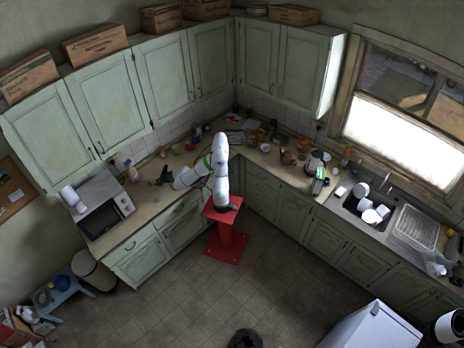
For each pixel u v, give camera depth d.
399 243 1.629
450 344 1.440
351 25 1.477
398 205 1.871
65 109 1.227
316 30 1.468
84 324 1.997
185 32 1.571
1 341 1.200
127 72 1.428
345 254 2.067
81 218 1.577
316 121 2.207
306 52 1.570
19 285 1.703
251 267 2.485
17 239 1.560
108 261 1.743
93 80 1.277
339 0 1.415
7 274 1.559
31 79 1.011
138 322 2.070
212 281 2.389
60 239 1.939
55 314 2.025
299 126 2.436
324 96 1.737
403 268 1.606
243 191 2.792
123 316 2.102
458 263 1.304
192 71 1.817
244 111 2.892
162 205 1.982
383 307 1.346
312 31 1.452
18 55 1.044
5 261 1.511
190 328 2.050
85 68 1.198
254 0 1.898
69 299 2.171
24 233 1.602
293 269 2.442
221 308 2.189
